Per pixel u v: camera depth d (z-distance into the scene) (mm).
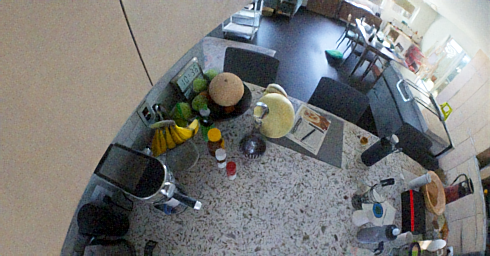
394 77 1461
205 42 2590
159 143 534
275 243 675
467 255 861
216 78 699
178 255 640
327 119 906
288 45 2692
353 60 2767
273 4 3120
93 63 136
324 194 756
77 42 101
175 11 206
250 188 751
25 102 76
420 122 1115
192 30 278
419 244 556
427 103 1135
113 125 215
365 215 642
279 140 841
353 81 2460
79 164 175
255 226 697
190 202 550
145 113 679
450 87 1576
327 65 2551
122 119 228
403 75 1311
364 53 2006
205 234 676
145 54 208
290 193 751
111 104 195
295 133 856
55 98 110
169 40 239
